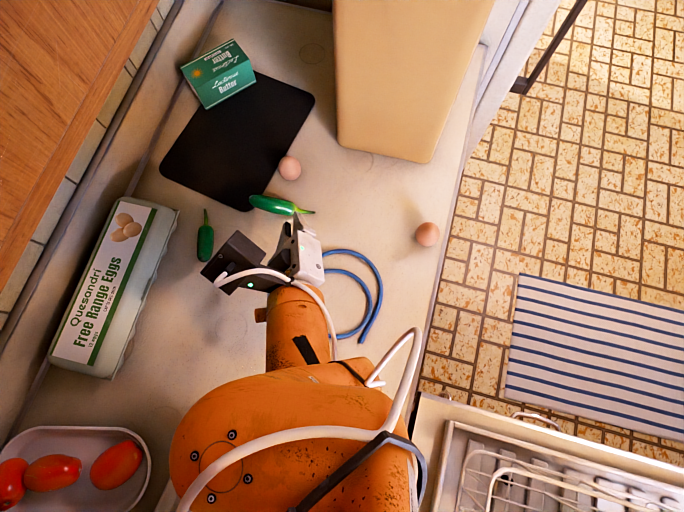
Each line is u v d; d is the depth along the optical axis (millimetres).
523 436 626
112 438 620
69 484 577
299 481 201
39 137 212
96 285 629
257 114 800
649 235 1691
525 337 1561
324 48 855
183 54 811
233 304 690
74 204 637
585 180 1769
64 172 253
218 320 681
